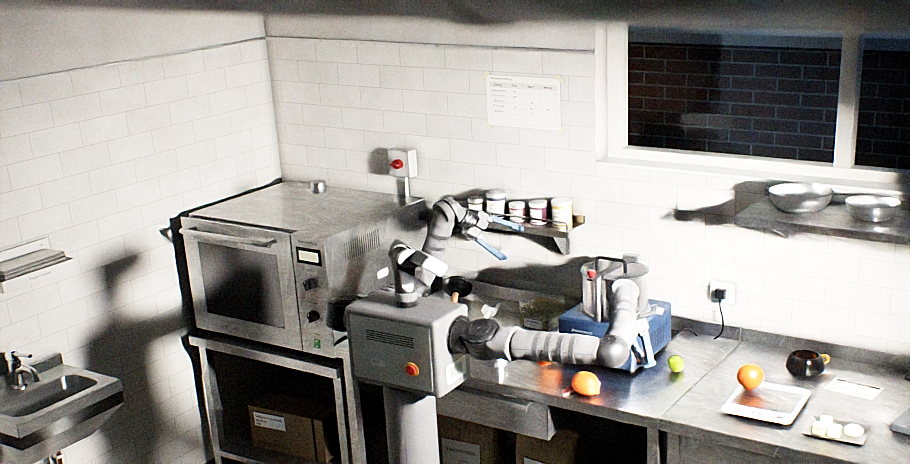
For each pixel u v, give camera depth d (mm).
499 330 3178
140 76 4087
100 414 3796
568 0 722
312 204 4350
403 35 4235
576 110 3947
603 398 3492
